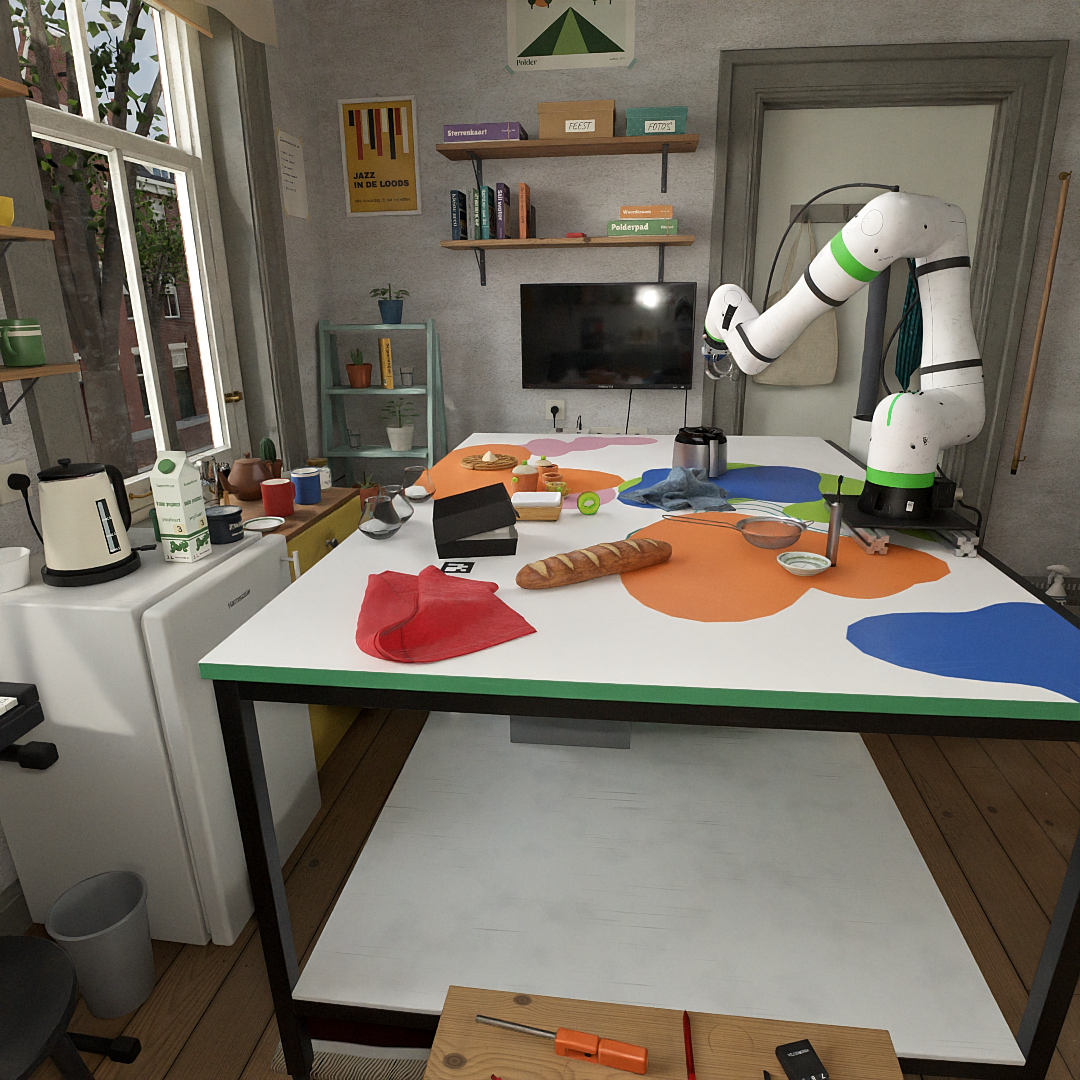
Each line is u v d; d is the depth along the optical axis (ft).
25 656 4.498
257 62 8.158
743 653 3.401
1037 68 8.540
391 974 4.177
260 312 8.672
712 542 4.967
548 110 8.838
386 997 4.034
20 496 5.259
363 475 11.415
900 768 7.199
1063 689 3.039
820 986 4.064
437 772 6.012
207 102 7.993
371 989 4.083
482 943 4.382
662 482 6.305
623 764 6.091
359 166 9.945
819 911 4.577
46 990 3.196
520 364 10.550
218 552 5.261
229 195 8.284
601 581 4.298
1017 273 9.259
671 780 5.878
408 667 3.306
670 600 4.014
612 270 9.978
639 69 9.165
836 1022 3.852
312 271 9.910
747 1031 3.209
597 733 6.278
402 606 3.908
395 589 4.175
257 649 3.490
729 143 9.249
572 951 4.321
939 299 5.044
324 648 3.495
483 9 9.175
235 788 3.620
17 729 3.785
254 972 5.045
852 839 5.192
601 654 3.409
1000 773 7.086
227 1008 4.776
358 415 11.115
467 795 5.726
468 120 9.614
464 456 7.835
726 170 9.310
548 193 9.774
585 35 9.119
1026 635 3.538
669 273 9.894
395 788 5.815
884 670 3.225
